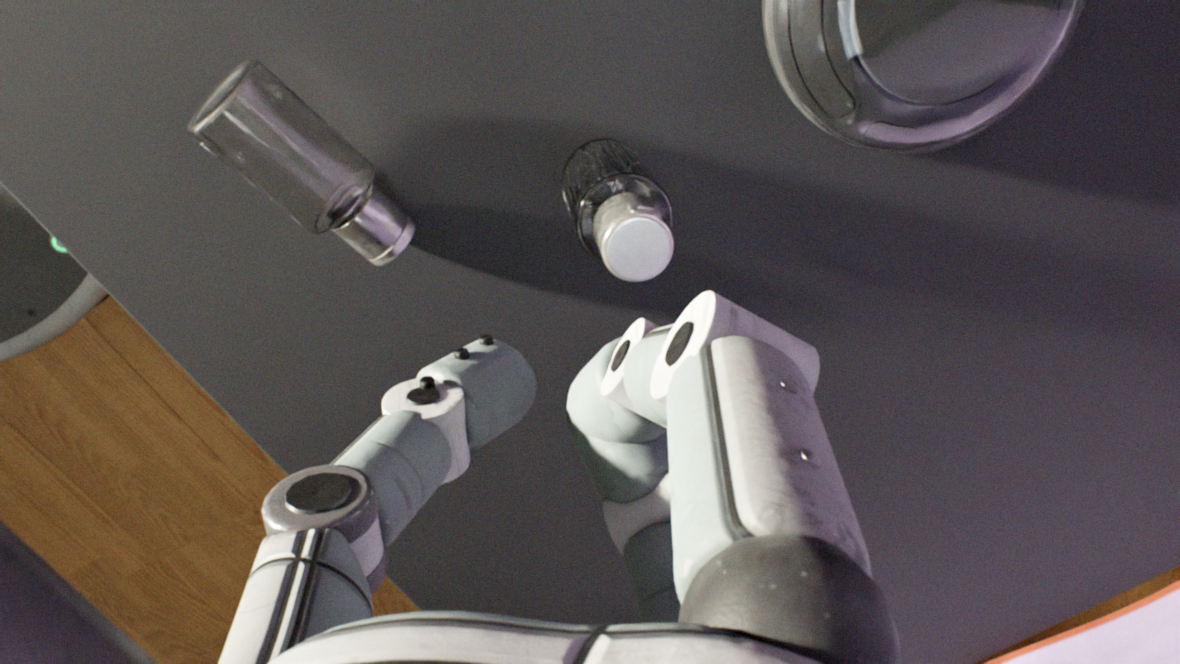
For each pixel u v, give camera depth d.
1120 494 0.385
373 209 0.264
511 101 0.274
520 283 0.304
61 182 0.270
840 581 0.058
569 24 0.265
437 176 0.283
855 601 0.057
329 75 0.264
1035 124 0.298
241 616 0.095
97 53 0.254
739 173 0.294
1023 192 0.310
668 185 0.293
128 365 1.100
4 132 0.261
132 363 1.099
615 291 0.310
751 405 0.078
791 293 0.318
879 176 0.301
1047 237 0.320
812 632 0.055
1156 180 0.314
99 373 1.100
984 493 0.376
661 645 0.053
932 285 0.324
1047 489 0.379
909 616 0.406
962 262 0.321
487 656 0.052
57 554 1.222
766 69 0.279
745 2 0.268
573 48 0.269
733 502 0.067
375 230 0.266
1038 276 0.327
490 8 0.261
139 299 0.291
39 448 1.140
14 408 1.109
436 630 0.054
